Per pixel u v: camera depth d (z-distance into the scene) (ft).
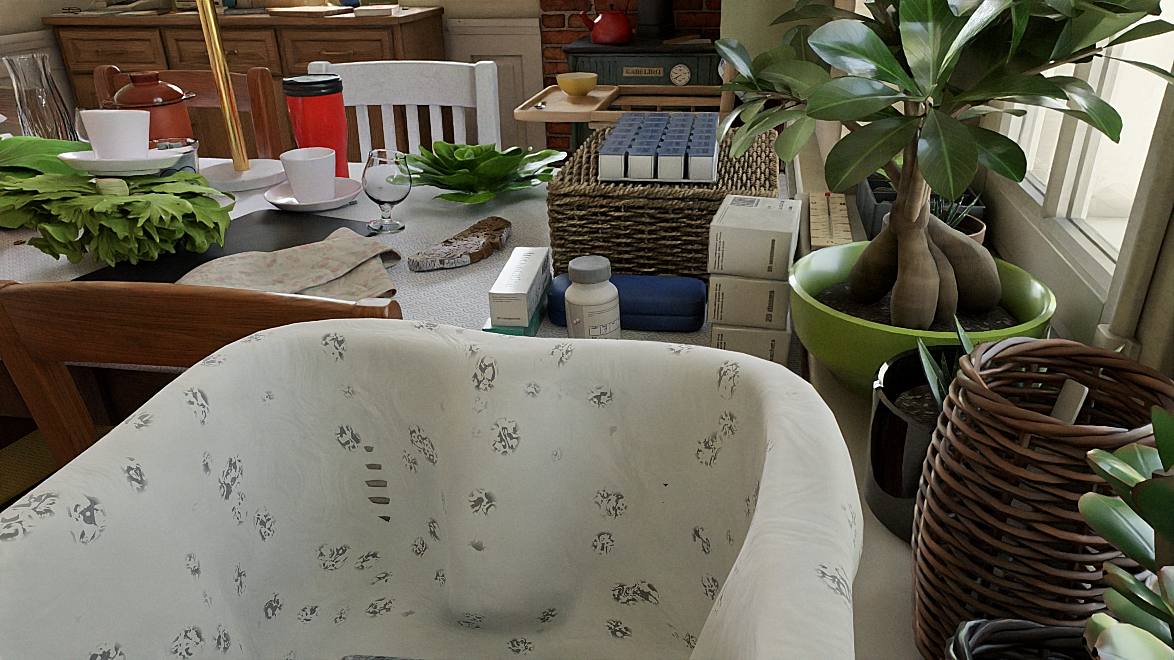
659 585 1.155
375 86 4.873
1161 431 0.659
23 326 2.396
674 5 10.366
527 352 1.067
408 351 1.098
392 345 1.105
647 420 1.073
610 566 1.158
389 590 1.230
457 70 4.723
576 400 1.060
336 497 1.209
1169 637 0.692
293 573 1.180
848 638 0.637
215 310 2.172
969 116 1.789
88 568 0.823
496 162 3.766
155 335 2.246
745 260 2.270
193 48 10.288
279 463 1.147
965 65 1.500
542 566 1.095
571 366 1.051
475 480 1.053
